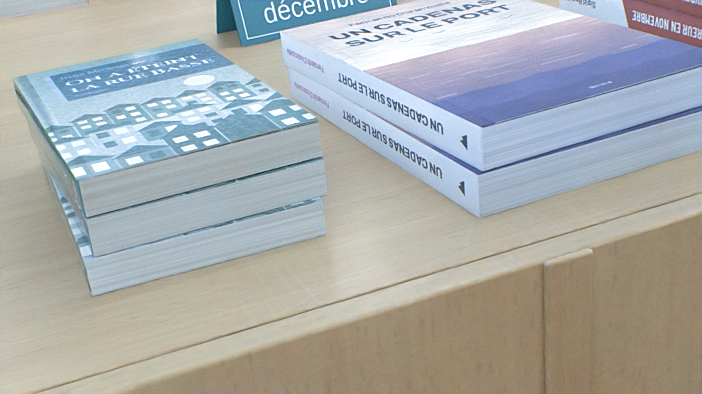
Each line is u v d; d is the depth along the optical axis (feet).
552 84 1.609
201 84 1.676
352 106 1.850
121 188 1.369
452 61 1.773
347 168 1.749
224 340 1.267
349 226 1.537
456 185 1.559
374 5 2.684
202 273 1.441
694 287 1.521
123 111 1.585
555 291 1.392
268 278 1.409
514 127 1.496
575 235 1.438
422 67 1.758
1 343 1.314
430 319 1.338
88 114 1.588
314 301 1.338
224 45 2.575
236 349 1.245
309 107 2.054
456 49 1.838
